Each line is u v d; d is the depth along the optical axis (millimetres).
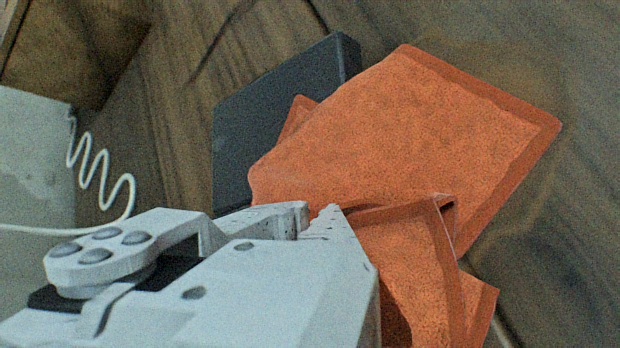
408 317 143
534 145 146
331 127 185
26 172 515
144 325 68
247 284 74
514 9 163
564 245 137
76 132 527
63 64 418
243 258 86
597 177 134
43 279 450
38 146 549
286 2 268
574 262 134
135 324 69
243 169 239
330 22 235
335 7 235
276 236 141
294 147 193
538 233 143
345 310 70
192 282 77
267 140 228
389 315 145
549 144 144
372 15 214
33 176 518
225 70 304
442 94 172
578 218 135
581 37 144
